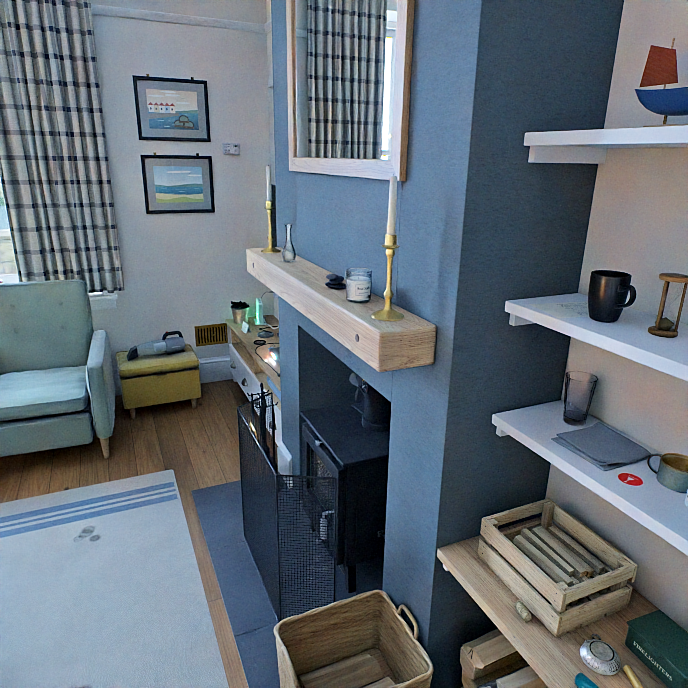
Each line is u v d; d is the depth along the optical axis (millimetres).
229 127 3748
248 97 3739
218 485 2904
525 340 1458
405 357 1399
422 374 1514
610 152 1341
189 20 3442
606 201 1369
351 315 1496
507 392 1490
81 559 2357
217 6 3498
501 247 1331
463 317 1348
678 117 1177
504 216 1306
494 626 1792
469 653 1607
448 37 1233
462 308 1339
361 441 2140
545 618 1297
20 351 3329
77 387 3051
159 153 3619
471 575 1461
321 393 2652
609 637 1279
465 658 1636
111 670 1854
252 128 3811
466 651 1620
